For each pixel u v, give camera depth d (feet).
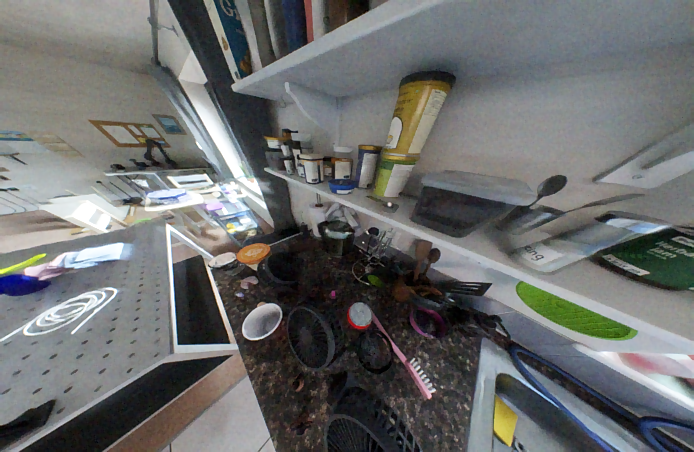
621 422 1.036
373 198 1.073
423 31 0.475
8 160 5.982
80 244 2.578
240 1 0.858
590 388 1.152
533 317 1.221
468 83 0.783
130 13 3.079
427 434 0.943
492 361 1.283
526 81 0.667
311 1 0.615
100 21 3.395
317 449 0.874
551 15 0.388
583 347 1.054
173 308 1.890
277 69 0.862
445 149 1.005
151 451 2.016
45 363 1.309
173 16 2.611
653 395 0.952
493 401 1.080
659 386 0.895
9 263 2.163
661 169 0.534
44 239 5.370
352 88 1.062
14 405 1.110
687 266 0.476
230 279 1.832
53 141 6.292
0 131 5.580
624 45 0.473
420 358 1.275
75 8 3.050
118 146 7.452
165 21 2.955
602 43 0.471
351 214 1.699
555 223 0.846
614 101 0.566
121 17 3.216
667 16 0.368
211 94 5.213
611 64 0.536
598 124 0.611
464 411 1.035
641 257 0.544
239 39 1.094
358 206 1.054
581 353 1.103
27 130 5.882
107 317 1.645
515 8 0.376
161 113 7.718
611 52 0.509
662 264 0.509
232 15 1.015
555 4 0.359
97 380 1.242
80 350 1.397
